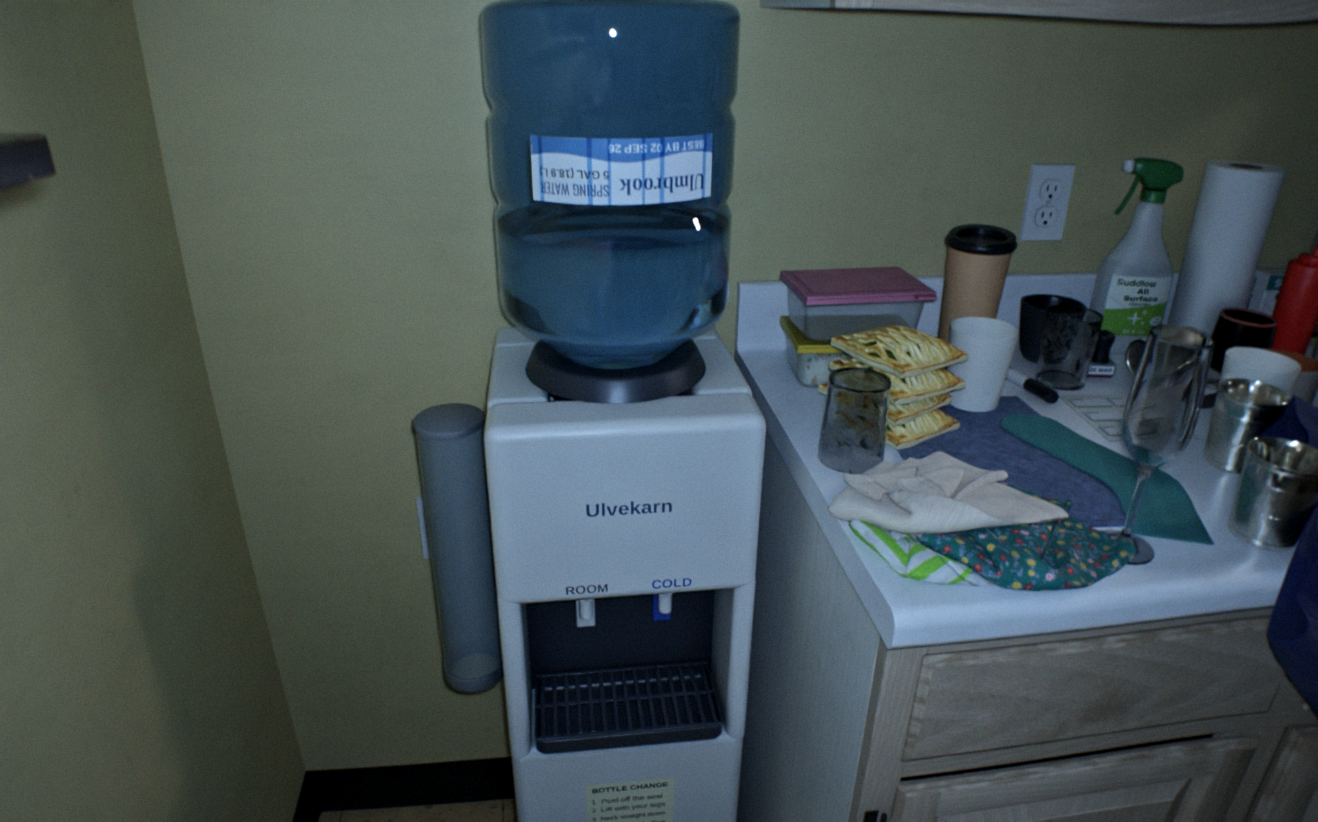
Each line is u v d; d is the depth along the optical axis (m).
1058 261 1.274
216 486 1.200
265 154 1.073
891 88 1.135
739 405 0.938
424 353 1.213
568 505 0.926
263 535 1.307
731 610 1.034
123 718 0.890
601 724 1.114
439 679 1.470
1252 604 0.746
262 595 1.353
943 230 1.231
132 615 0.929
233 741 1.196
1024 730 0.784
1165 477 0.902
